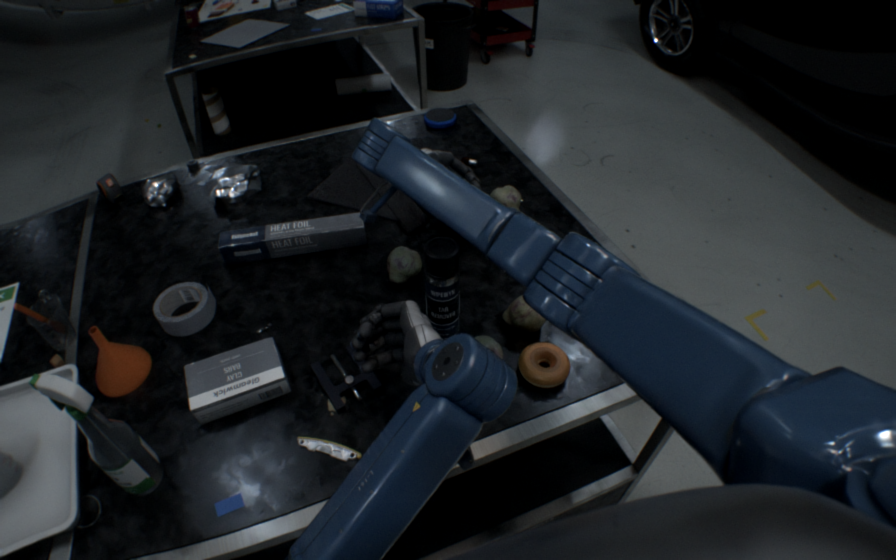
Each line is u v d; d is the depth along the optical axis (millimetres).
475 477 1293
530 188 1303
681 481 1584
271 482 785
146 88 3826
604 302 499
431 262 824
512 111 3282
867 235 2412
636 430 1717
